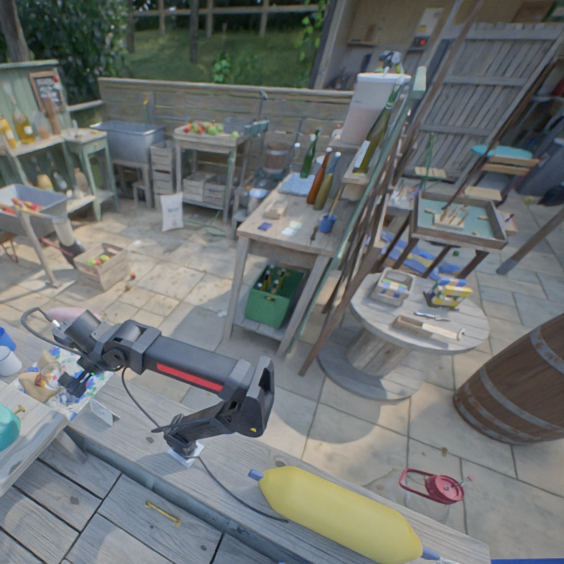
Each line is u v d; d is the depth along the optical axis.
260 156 3.042
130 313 2.448
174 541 0.758
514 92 3.604
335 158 1.466
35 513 0.804
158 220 3.660
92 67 5.678
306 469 0.714
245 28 9.466
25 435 0.643
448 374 1.999
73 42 5.410
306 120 2.880
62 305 2.521
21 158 2.999
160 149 3.281
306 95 2.750
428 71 3.143
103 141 3.228
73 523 0.788
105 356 0.441
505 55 3.461
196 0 6.981
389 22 4.874
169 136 3.609
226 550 0.745
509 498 1.467
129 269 2.809
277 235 1.470
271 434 1.705
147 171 3.546
